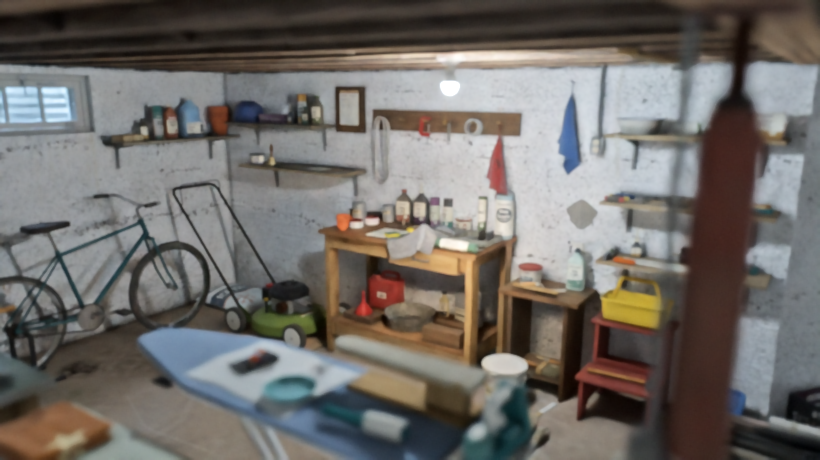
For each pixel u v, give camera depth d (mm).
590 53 2509
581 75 3456
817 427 3284
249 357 1895
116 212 4464
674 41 1966
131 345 4270
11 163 3859
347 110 4386
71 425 1676
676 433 991
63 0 975
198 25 1374
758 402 3250
